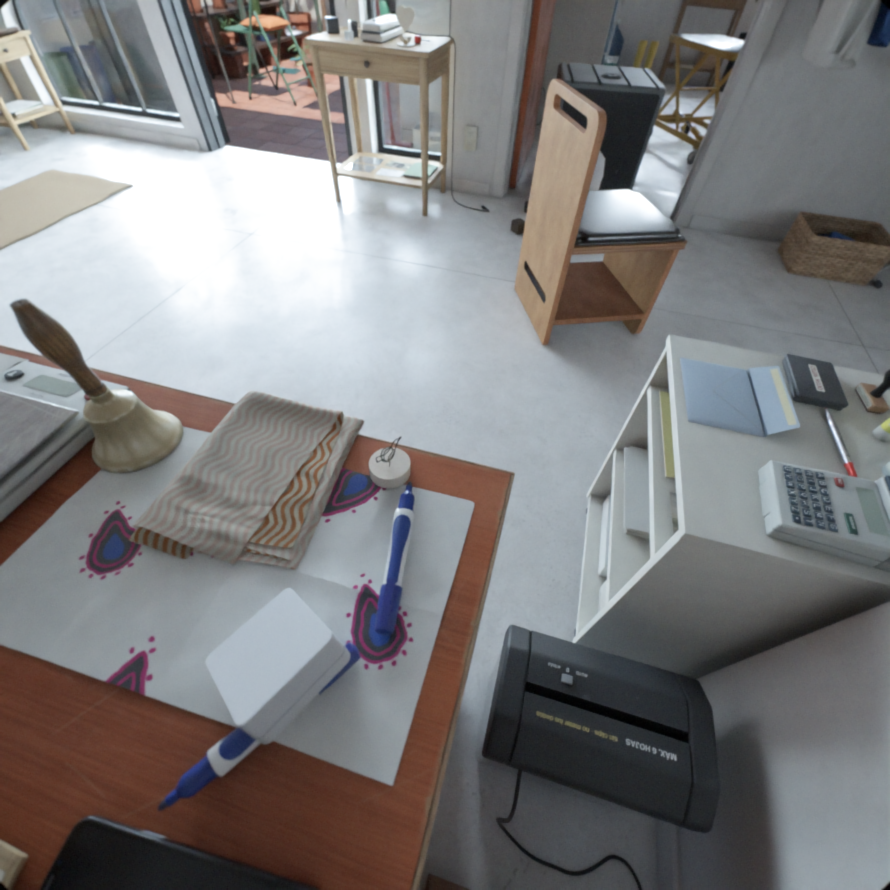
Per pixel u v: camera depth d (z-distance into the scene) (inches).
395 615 12.83
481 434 56.86
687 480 22.99
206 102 113.12
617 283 73.98
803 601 22.80
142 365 62.76
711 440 24.91
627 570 32.94
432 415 58.69
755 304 80.22
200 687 11.83
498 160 101.04
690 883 27.67
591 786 23.09
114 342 65.79
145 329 68.13
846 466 23.77
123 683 11.79
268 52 185.85
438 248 89.02
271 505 15.28
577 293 71.37
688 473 23.29
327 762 10.93
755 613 25.10
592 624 33.29
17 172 104.67
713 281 85.06
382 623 12.41
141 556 14.12
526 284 73.61
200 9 163.32
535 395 62.02
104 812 10.17
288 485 15.90
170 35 100.93
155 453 16.45
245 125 135.20
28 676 11.90
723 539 20.79
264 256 84.14
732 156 89.23
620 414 60.27
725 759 27.27
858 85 76.89
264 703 9.82
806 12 72.21
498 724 23.93
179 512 14.66
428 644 12.80
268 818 10.21
